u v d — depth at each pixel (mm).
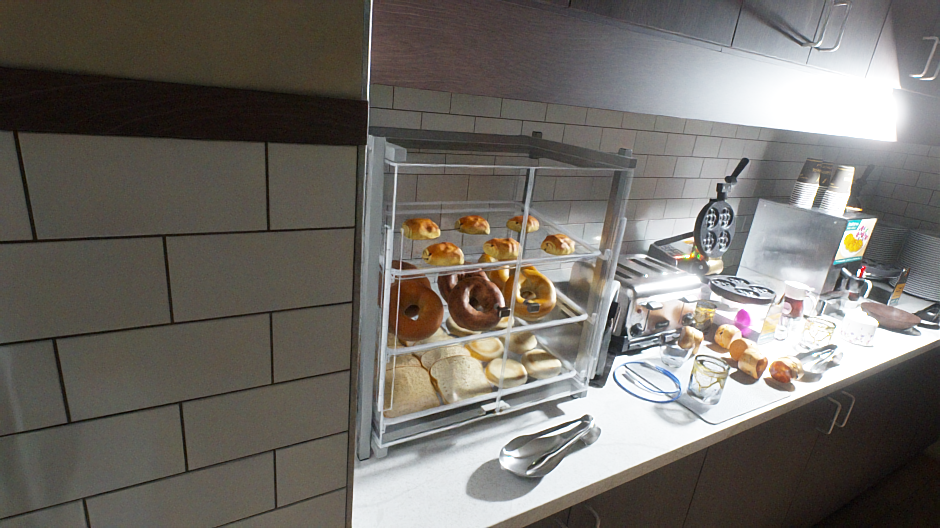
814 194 1796
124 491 427
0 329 346
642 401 1155
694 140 1724
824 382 1336
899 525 2015
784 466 1453
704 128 1730
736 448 1232
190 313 406
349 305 477
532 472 860
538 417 1054
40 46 308
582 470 914
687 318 1460
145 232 371
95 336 377
